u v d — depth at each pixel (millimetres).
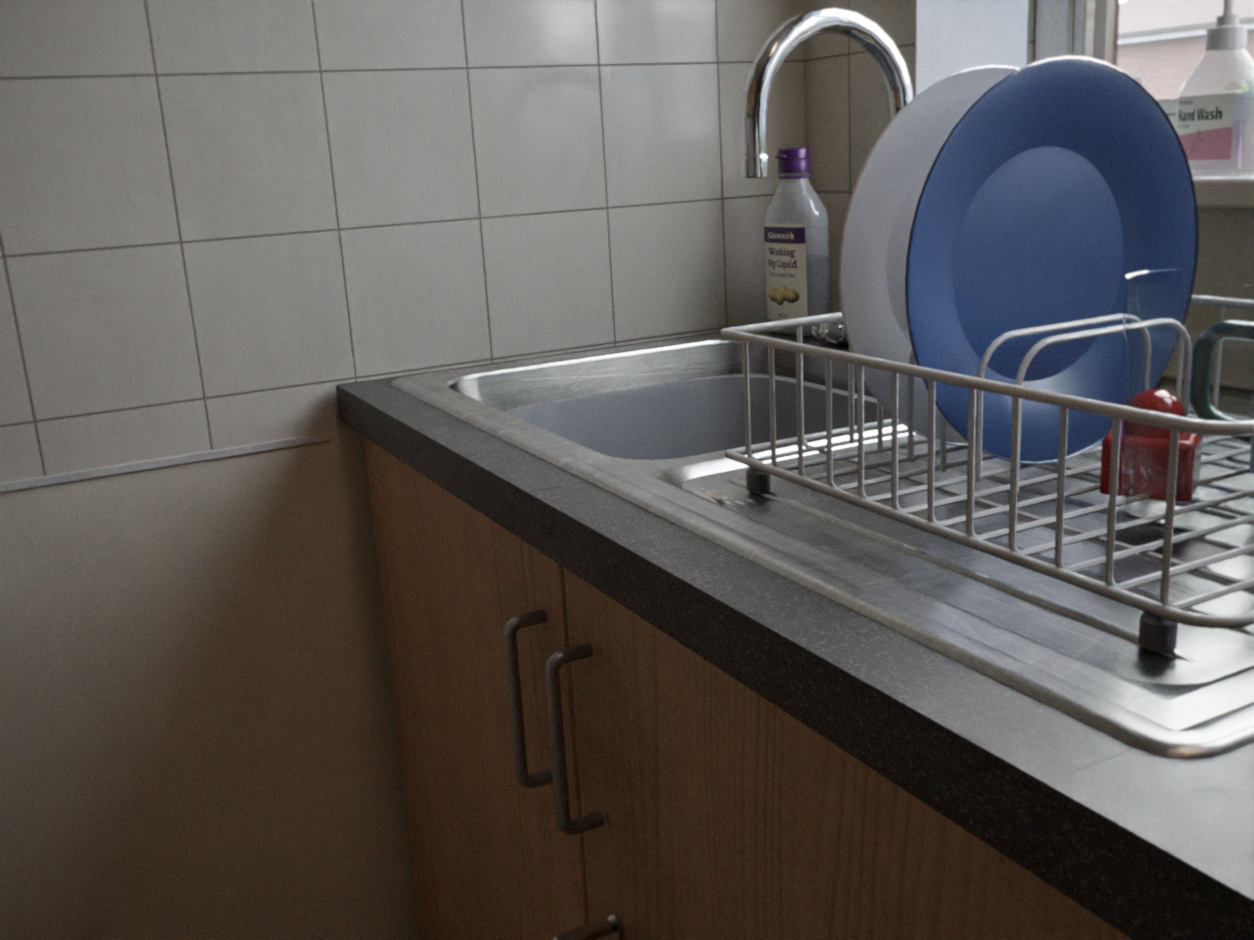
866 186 718
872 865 553
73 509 1152
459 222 1271
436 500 1062
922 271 676
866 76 1334
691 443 1284
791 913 627
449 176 1256
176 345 1165
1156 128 737
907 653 522
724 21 1368
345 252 1222
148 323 1149
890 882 542
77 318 1119
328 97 1183
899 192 744
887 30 1292
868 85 1334
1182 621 501
